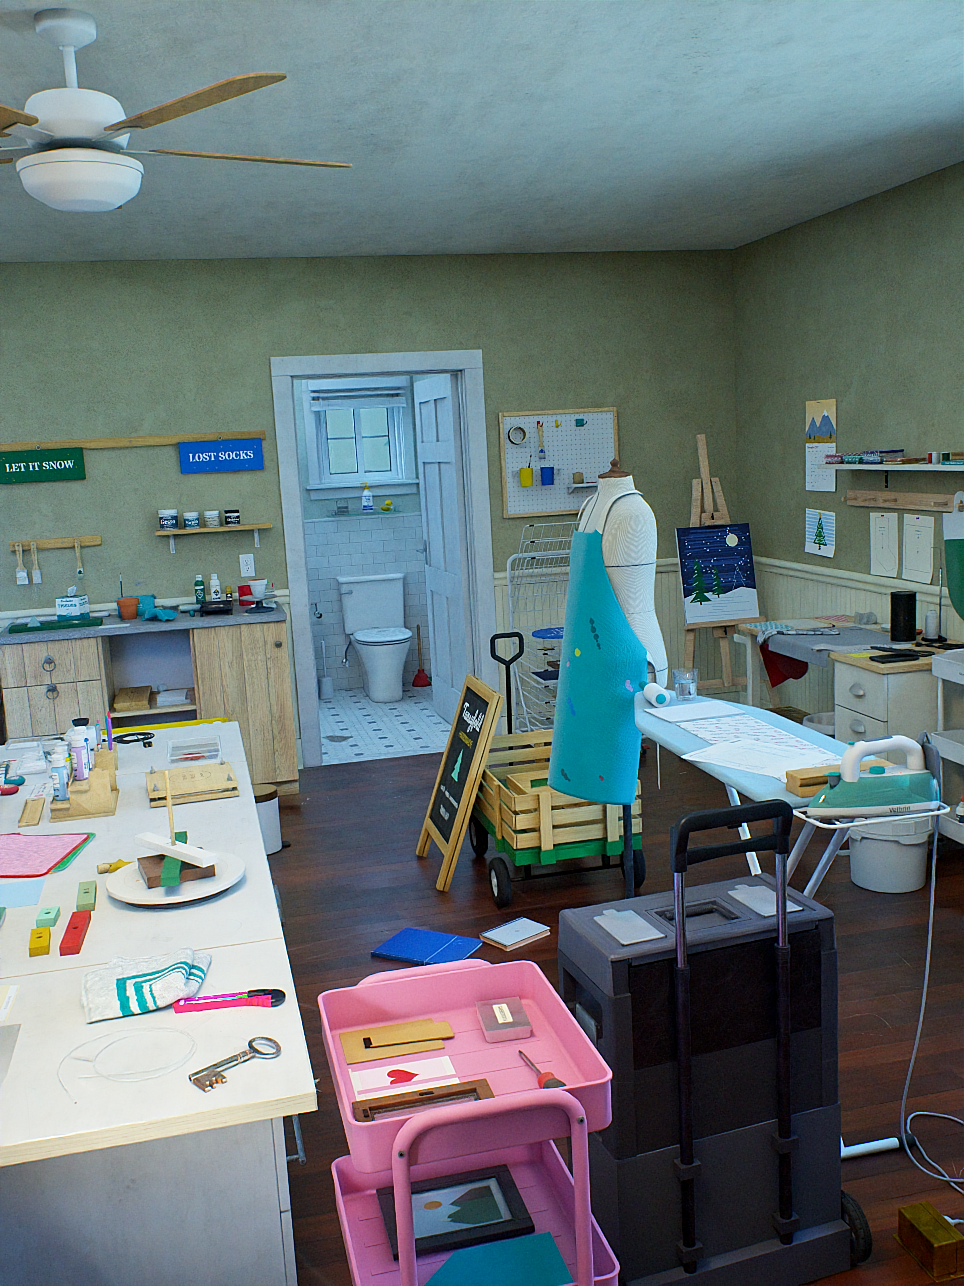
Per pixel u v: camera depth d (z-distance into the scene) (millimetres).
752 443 6488
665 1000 2172
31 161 2568
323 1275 2429
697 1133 2236
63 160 2550
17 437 5796
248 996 1731
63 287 5745
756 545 6552
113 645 6004
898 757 4495
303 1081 1512
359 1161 1548
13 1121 1456
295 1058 1570
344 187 4461
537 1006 1970
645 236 5934
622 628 3644
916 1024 3307
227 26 2729
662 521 6644
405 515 8313
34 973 1879
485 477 6354
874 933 3910
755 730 3051
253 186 4362
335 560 8250
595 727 3695
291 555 6174
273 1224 2076
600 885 4460
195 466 5984
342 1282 2406
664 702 3375
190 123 3500
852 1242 2362
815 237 5670
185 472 5980
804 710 6197
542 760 5025
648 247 6288
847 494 5567
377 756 6513
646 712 3328
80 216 4720
